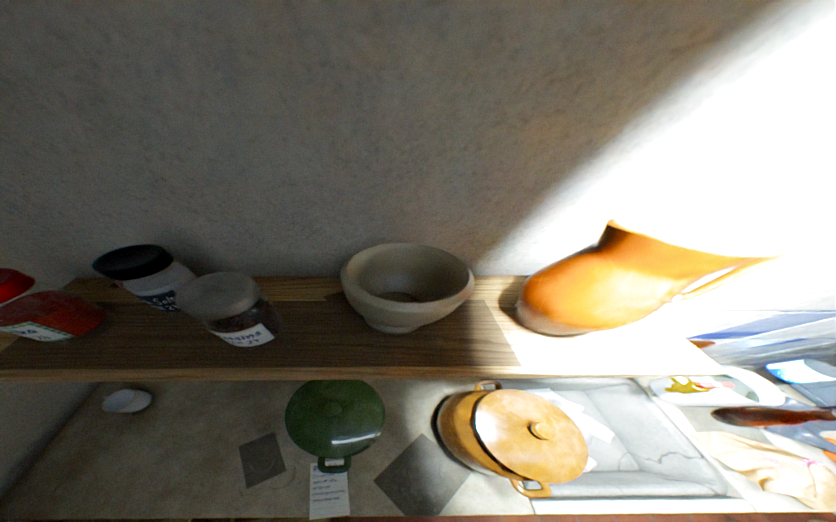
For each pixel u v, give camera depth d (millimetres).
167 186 193
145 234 242
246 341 199
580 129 158
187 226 232
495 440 393
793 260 289
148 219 224
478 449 429
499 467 410
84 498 554
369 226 234
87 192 198
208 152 170
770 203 213
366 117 151
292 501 549
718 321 446
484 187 196
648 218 160
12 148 166
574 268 173
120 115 149
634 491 560
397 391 741
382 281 238
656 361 215
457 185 195
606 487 567
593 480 613
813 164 181
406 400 720
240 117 151
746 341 559
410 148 168
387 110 148
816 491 526
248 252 268
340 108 147
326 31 118
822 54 127
